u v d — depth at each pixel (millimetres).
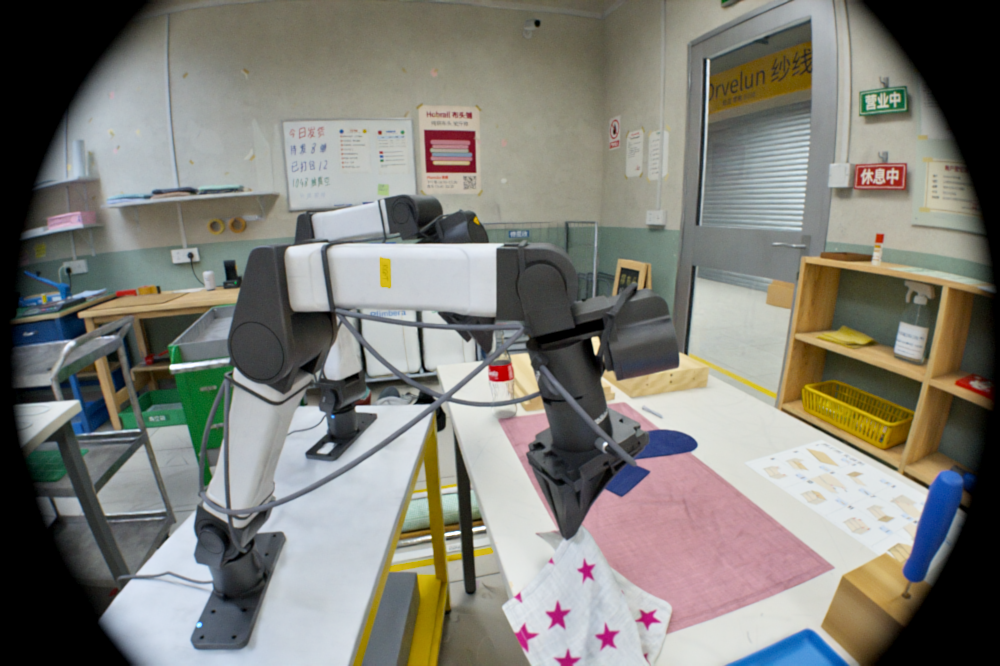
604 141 3179
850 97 1352
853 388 1475
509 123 2994
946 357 1056
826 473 613
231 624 452
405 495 734
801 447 690
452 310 353
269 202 2741
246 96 2529
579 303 378
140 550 1267
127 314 2200
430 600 1119
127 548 1267
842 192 1465
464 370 1097
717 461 667
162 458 2062
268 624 468
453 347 2909
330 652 438
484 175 3050
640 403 886
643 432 390
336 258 351
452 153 2954
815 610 386
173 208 2589
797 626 371
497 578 1374
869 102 1272
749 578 437
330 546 602
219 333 1663
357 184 2843
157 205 2556
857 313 1465
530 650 372
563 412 368
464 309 348
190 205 2614
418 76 2762
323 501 704
